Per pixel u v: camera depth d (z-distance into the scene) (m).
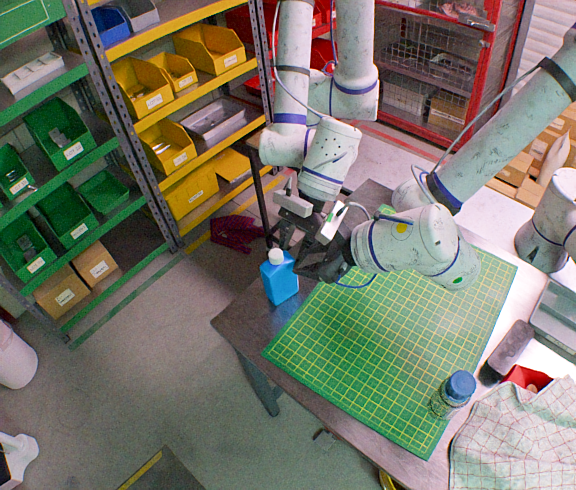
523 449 0.632
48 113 1.641
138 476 1.481
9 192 1.398
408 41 2.863
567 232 0.885
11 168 1.580
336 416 0.788
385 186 1.224
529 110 0.586
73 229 1.699
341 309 0.953
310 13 0.877
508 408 0.723
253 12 1.806
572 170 0.931
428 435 0.734
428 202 0.738
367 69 1.189
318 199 0.842
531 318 0.846
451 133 2.687
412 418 0.763
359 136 0.804
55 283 1.828
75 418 1.671
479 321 0.889
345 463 1.483
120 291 2.157
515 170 2.191
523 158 2.237
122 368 1.843
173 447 1.575
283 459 1.517
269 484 1.451
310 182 0.817
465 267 0.664
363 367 0.851
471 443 0.685
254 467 1.503
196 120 2.311
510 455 0.640
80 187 1.952
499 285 0.947
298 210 0.790
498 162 0.651
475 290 0.946
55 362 1.878
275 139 0.934
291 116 0.920
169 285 2.157
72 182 2.000
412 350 0.864
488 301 0.921
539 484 0.577
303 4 0.856
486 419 0.715
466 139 2.484
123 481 1.472
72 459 1.534
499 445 0.659
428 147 2.753
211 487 1.454
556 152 1.905
